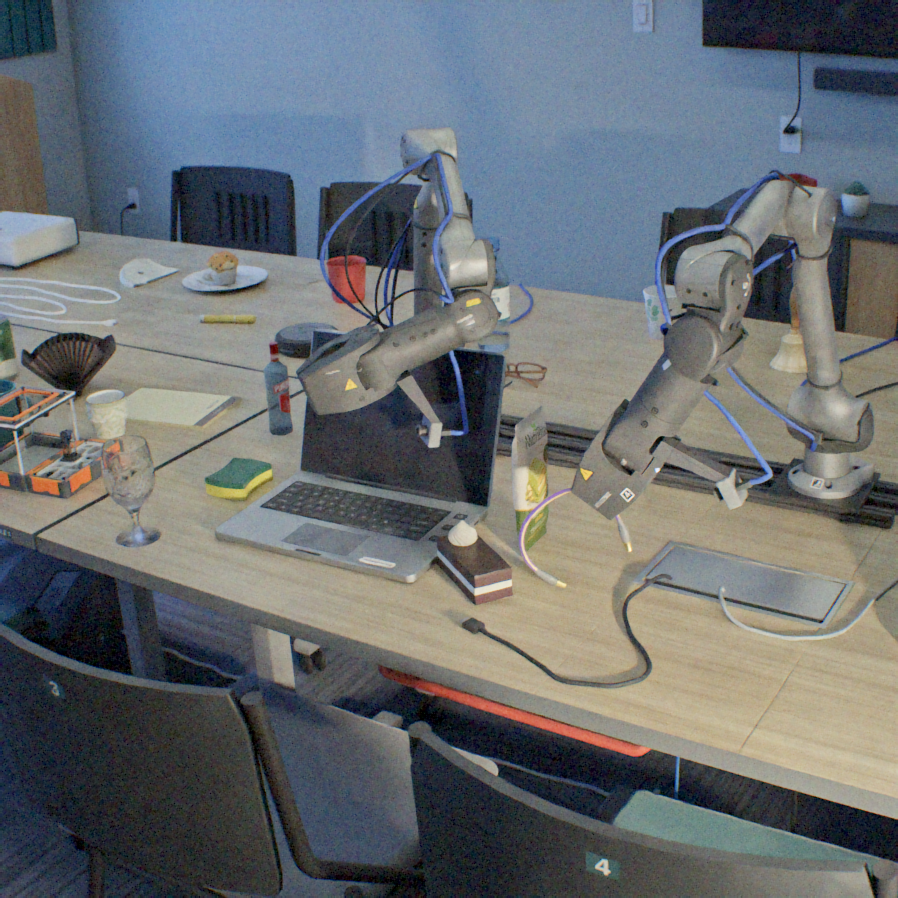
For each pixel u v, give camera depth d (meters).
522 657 1.496
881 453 1.975
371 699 2.714
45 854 2.271
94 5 5.344
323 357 1.746
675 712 1.381
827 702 1.380
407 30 4.585
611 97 4.266
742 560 1.685
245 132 5.154
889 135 3.816
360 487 1.912
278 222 3.583
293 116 4.997
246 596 1.652
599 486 1.517
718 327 1.402
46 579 2.840
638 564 1.688
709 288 1.388
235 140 5.197
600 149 4.359
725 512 1.815
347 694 2.734
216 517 1.866
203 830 1.305
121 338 2.655
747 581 1.633
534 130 4.466
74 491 1.955
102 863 1.699
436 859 1.198
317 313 2.748
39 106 5.425
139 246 3.371
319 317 2.721
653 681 1.438
